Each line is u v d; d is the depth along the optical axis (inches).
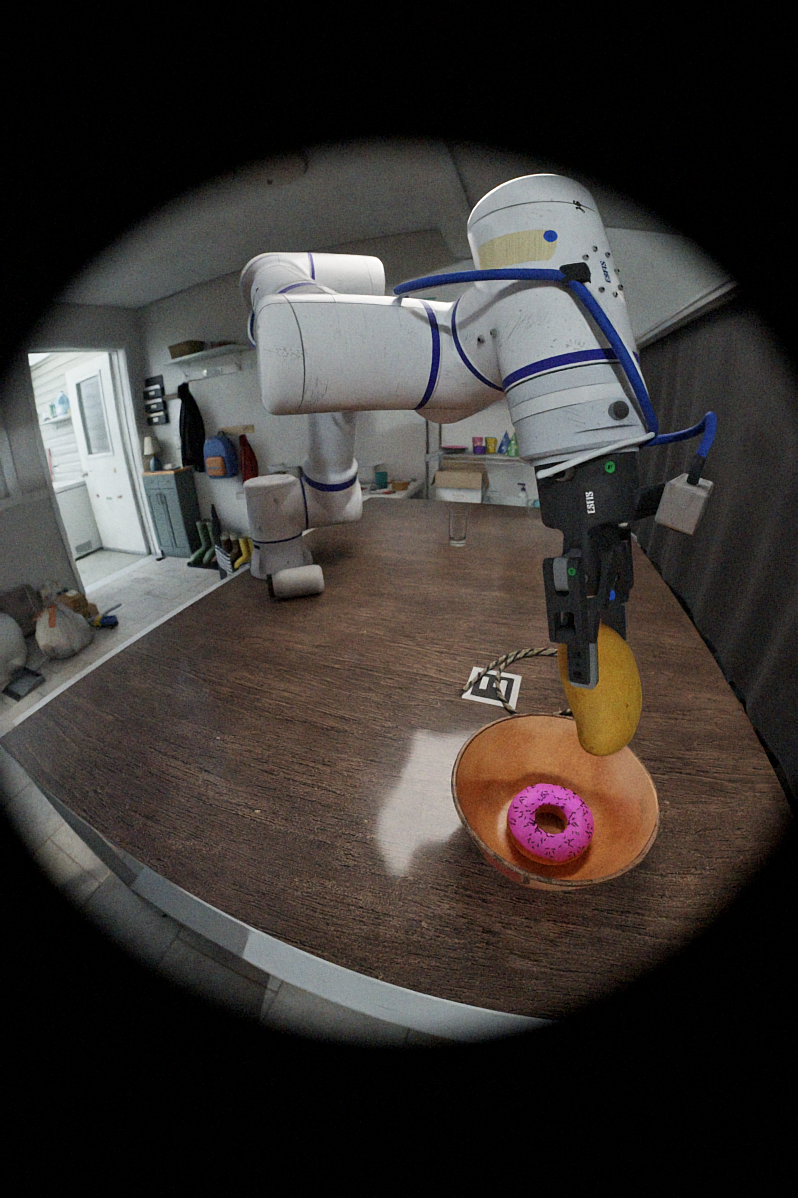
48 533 95.99
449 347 11.06
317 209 63.50
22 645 73.20
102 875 35.65
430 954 11.76
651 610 35.47
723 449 29.29
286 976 23.41
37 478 89.55
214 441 113.98
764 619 21.70
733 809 15.54
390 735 22.70
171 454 129.30
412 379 11.46
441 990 10.47
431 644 31.54
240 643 31.96
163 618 36.22
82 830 24.56
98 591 113.03
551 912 12.87
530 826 15.23
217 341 97.99
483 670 27.73
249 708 24.75
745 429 24.40
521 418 9.55
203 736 22.25
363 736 22.65
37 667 70.82
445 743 22.02
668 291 67.02
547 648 29.93
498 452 92.12
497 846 15.64
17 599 84.28
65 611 77.56
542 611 36.02
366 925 12.87
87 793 17.36
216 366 105.99
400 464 106.75
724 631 27.71
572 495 9.44
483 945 11.95
